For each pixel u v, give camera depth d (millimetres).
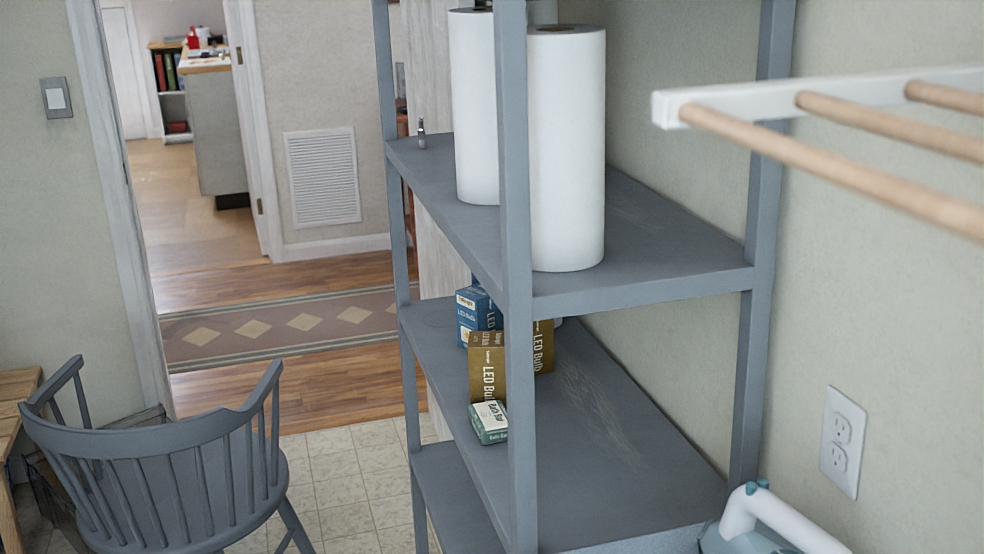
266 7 4331
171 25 7531
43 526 2704
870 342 973
